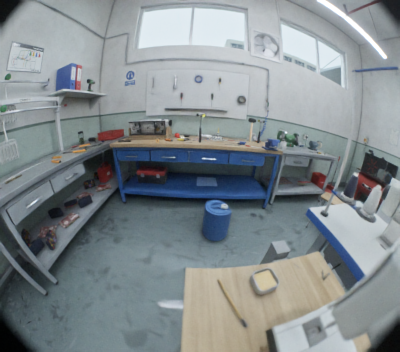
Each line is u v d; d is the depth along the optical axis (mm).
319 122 1983
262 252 1139
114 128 2022
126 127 2027
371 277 58
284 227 1441
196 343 160
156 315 595
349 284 270
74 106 1309
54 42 585
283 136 1783
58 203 1167
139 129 1627
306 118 1971
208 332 187
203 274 345
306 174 2325
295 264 348
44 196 622
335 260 405
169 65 1692
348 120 1912
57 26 483
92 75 1476
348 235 347
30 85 557
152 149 1477
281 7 1147
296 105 1897
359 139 1985
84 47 1074
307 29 1290
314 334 102
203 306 252
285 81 1755
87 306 497
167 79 1757
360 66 1350
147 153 1494
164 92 1831
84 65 1233
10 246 388
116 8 1124
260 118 2005
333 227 408
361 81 1503
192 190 1775
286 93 1832
